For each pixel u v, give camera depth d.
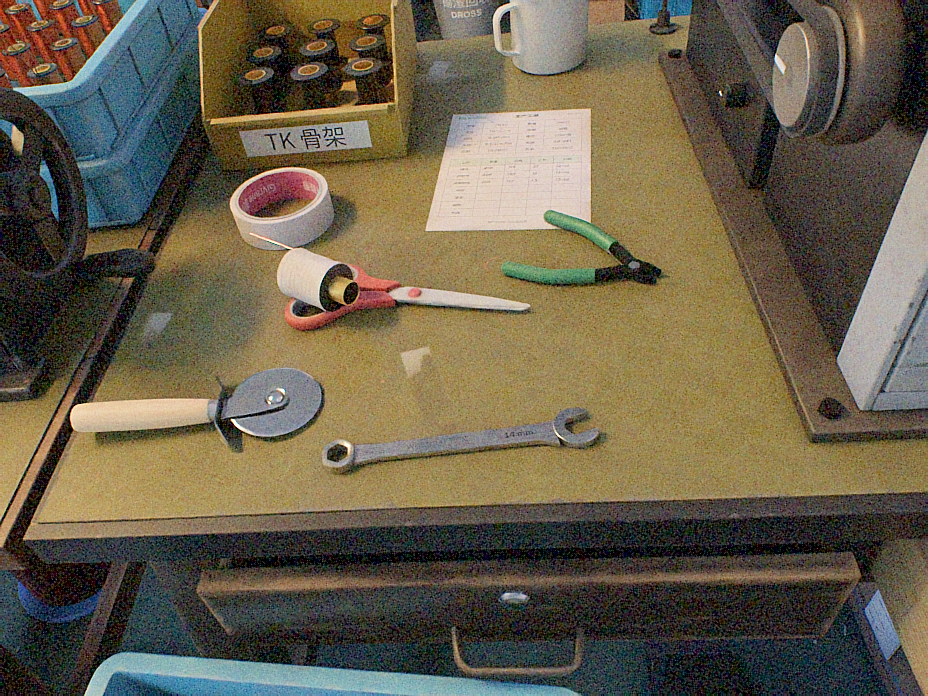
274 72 0.828
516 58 0.856
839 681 1.057
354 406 0.530
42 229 0.568
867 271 0.444
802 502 0.440
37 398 0.589
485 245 0.644
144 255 0.586
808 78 0.382
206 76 0.752
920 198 0.381
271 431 0.515
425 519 0.460
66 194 0.606
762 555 0.477
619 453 0.476
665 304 0.566
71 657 1.217
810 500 0.440
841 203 0.473
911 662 0.502
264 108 0.797
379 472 0.487
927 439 0.458
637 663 1.107
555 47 0.822
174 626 1.234
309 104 0.792
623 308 0.569
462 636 0.545
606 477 0.465
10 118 0.539
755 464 0.459
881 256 0.425
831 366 0.492
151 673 0.558
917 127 0.381
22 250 0.597
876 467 0.448
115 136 0.702
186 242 0.699
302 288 0.572
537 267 0.597
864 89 0.371
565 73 0.846
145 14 0.749
